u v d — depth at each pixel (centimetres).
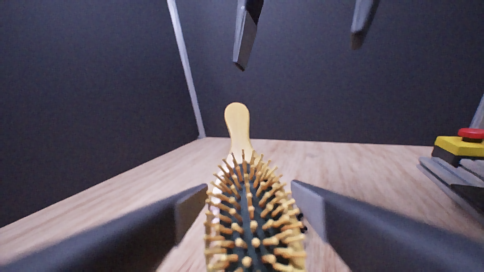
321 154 44.4
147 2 52.5
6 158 30.1
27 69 31.7
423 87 37.5
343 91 45.3
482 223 19.3
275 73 52.4
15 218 31.3
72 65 37.4
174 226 5.8
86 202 35.0
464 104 35.5
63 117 36.5
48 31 33.9
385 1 35.3
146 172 46.9
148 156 55.5
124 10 46.6
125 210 30.6
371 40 38.7
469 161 27.9
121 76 46.7
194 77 69.3
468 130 30.4
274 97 55.6
